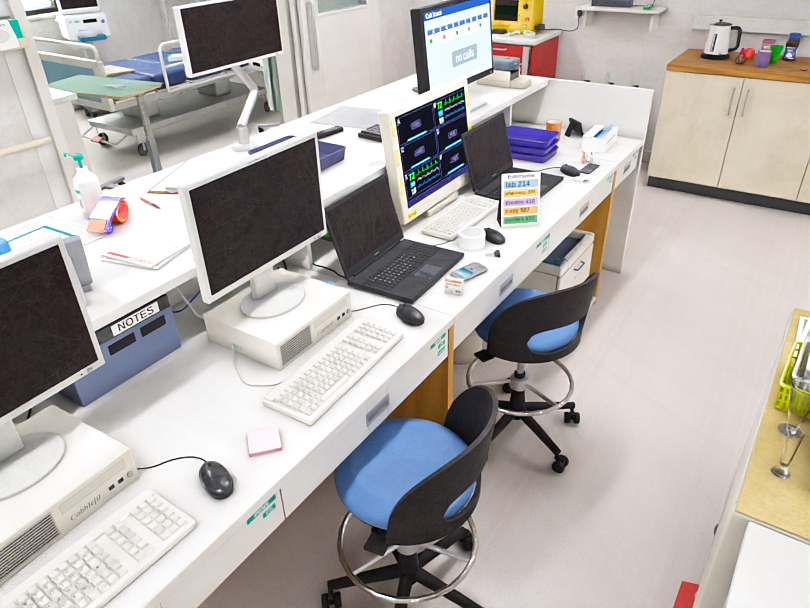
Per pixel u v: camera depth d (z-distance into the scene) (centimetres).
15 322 126.9
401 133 236.7
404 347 186.3
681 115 447.4
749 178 441.5
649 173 477.9
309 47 468.5
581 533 225.7
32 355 131.7
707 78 428.1
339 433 163.5
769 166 431.4
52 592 119.8
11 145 330.6
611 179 309.6
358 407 165.5
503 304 242.2
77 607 118.0
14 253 123.8
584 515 232.1
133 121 585.8
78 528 135.2
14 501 130.0
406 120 237.9
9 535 123.1
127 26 745.9
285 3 454.4
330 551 222.3
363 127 283.7
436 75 278.7
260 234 176.7
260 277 188.3
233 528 135.8
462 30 289.0
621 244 369.6
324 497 242.5
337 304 192.7
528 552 219.7
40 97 333.2
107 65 592.9
